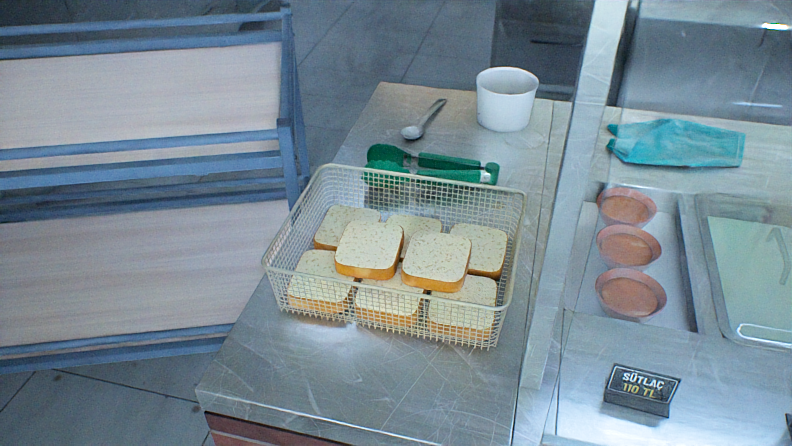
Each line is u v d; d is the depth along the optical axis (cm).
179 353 144.5
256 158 114.0
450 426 67.2
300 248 89.8
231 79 144.4
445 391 70.7
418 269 79.9
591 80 46.5
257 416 71.2
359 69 339.1
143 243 176.0
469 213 95.8
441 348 75.4
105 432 168.2
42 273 166.9
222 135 110.9
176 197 188.5
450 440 65.9
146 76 146.0
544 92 239.3
